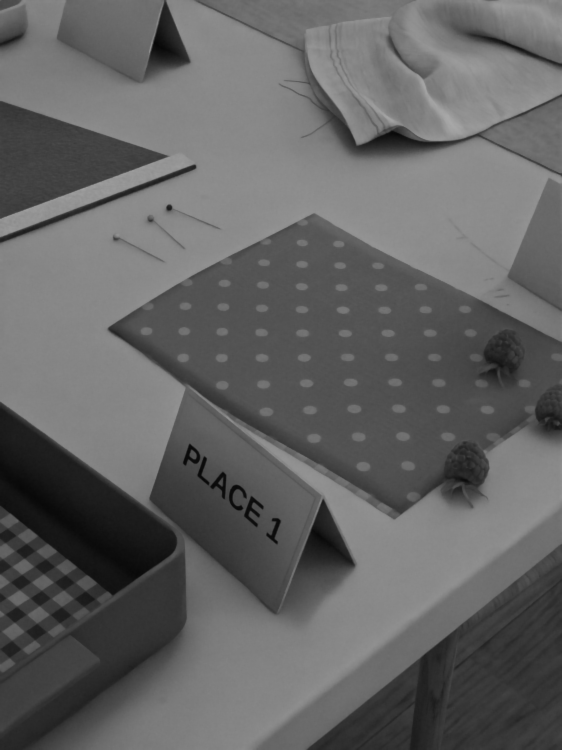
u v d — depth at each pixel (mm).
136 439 704
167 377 742
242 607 622
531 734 1486
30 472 652
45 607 598
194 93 975
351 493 678
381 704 1511
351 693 608
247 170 900
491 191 887
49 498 650
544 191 796
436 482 684
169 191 879
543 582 1650
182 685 589
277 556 616
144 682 590
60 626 591
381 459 696
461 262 827
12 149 907
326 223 854
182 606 597
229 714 578
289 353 758
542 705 1515
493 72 982
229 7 1076
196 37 1039
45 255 824
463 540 656
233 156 912
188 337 766
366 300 795
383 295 799
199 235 843
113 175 886
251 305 789
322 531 645
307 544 652
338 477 686
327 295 798
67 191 871
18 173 885
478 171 905
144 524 599
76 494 630
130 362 750
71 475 625
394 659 623
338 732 1483
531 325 782
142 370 745
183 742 568
